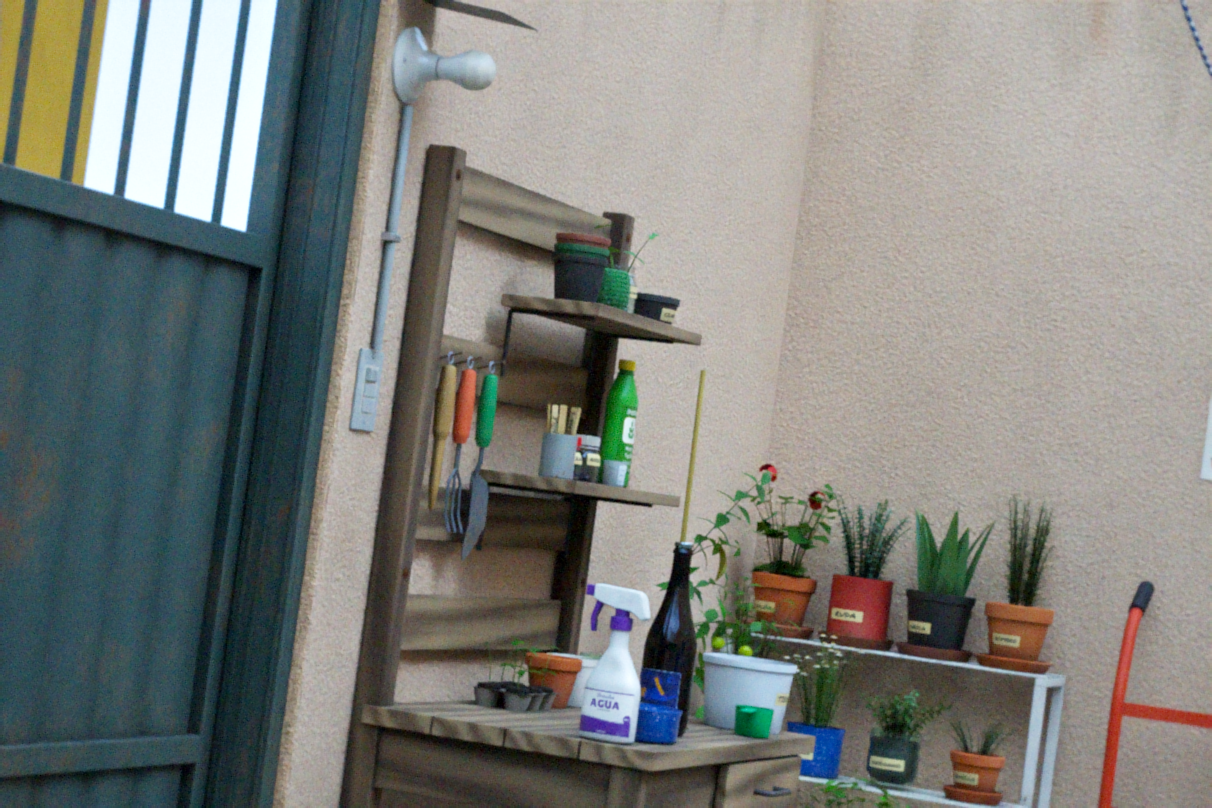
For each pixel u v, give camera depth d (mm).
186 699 4144
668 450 5523
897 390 5993
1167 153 5832
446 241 4377
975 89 5982
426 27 4344
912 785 5920
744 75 5686
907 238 6009
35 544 3731
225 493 4185
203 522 4133
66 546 3820
